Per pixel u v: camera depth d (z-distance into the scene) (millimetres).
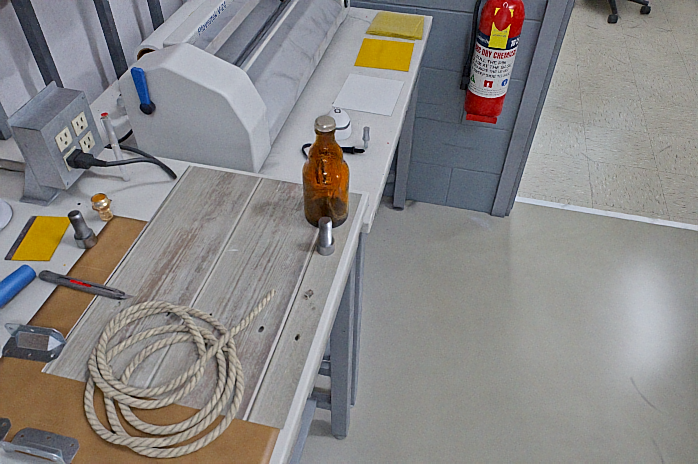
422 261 2105
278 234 927
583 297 1994
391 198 2356
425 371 1771
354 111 1375
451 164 2175
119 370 742
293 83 1340
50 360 749
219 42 1200
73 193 993
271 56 1350
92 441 674
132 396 717
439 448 1595
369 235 2198
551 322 1914
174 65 1044
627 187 2433
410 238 2190
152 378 734
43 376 735
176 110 1101
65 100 914
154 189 1004
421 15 1772
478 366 1787
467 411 1677
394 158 2219
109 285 844
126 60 1579
